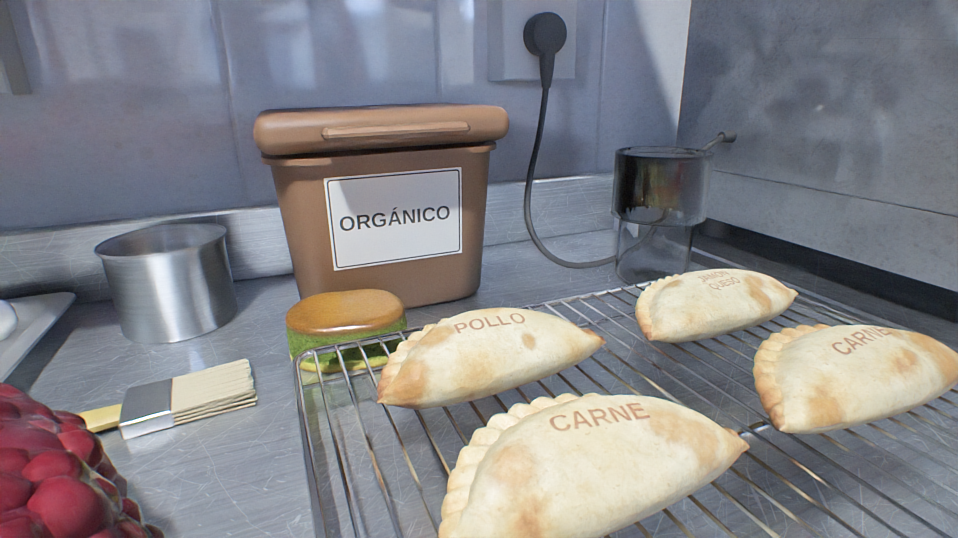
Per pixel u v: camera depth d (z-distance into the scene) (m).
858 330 0.243
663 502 0.174
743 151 0.502
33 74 0.395
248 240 0.475
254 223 0.472
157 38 0.418
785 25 0.442
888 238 0.389
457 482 0.177
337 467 0.244
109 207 0.444
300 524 0.212
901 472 0.231
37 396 0.305
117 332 0.386
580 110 0.586
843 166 0.414
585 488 0.162
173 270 0.353
